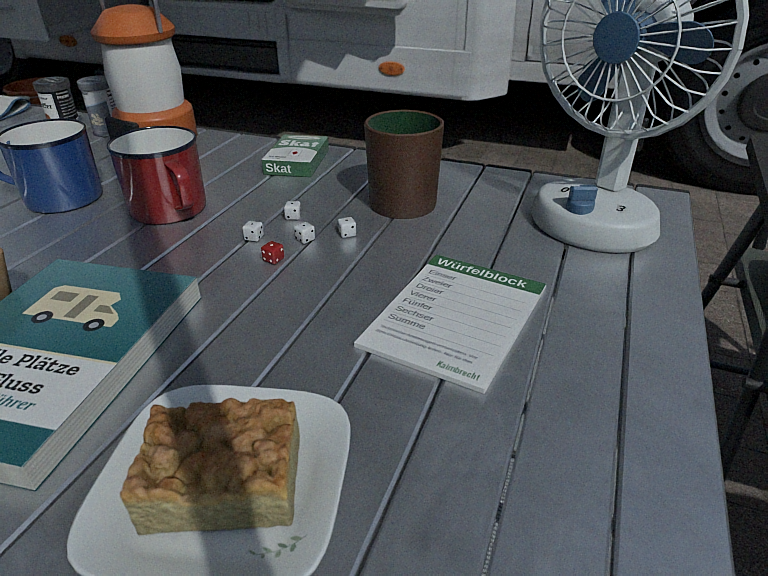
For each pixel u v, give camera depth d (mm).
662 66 2407
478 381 398
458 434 366
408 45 2322
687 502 323
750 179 2248
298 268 531
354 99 3442
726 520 314
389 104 3355
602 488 331
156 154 559
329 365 420
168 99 739
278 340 445
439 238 582
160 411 328
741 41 428
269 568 283
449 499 326
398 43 2332
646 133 504
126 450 338
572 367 416
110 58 700
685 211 619
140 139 624
